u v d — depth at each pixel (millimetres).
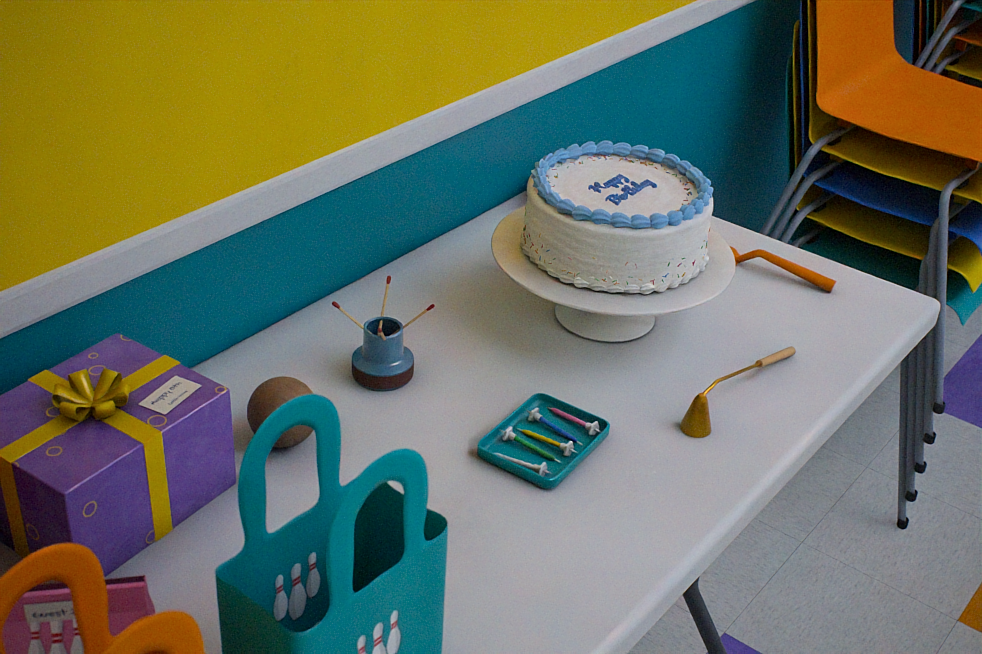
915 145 2325
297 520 931
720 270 1477
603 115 1981
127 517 1119
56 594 873
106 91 1185
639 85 2040
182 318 1385
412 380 1417
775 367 1485
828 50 2248
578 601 1132
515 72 1733
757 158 2575
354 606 869
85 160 1196
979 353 2927
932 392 2226
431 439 1325
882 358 1518
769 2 2328
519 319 1544
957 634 2140
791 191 2285
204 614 1092
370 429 1334
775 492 1330
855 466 2527
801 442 1362
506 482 1271
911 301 1640
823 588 2217
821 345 1533
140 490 1121
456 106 1642
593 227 1377
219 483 1220
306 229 1499
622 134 2057
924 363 2229
